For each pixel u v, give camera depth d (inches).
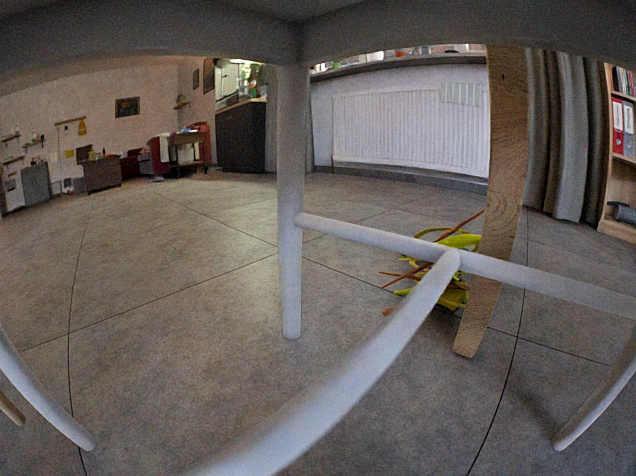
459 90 51.73
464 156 57.14
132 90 158.42
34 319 12.65
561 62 25.40
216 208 48.55
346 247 29.12
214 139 154.07
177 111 197.06
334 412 3.05
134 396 9.65
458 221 37.74
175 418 9.07
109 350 12.41
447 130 58.18
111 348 12.63
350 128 78.65
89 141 144.11
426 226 35.56
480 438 7.56
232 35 6.75
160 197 65.87
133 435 7.38
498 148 8.91
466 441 7.64
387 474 6.94
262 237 32.67
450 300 15.36
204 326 16.23
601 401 3.86
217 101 106.08
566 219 36.23
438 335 14.92
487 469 5.92
